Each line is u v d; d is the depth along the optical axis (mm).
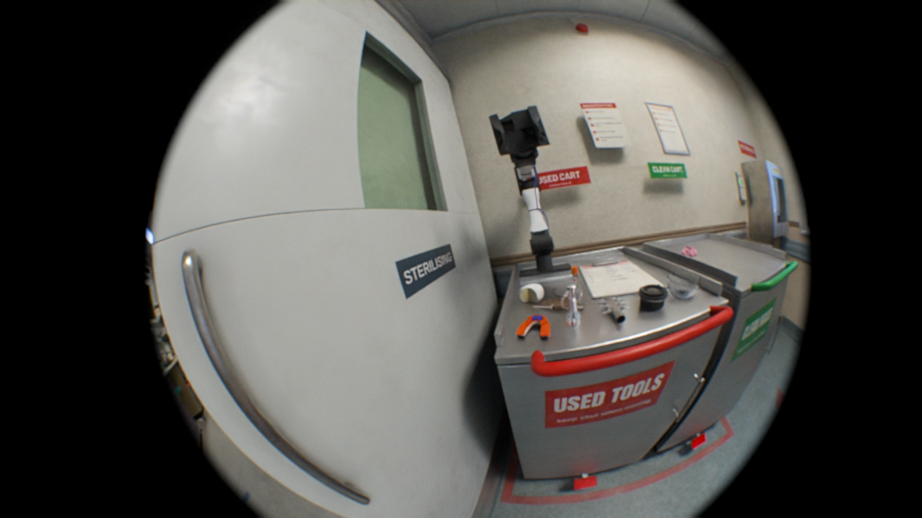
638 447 290
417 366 306
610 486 297
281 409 77
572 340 289
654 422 255
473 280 666
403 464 184
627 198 705
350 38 122
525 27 499
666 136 512
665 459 247
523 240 908
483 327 692
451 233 546
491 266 978
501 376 311
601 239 797
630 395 256
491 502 396
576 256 770
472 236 730
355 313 211
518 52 600
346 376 171
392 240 304
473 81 731
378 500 100
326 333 163
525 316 421
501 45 601
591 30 371
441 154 546
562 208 817
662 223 666
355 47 148
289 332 119
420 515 132
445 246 496
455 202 610
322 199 175
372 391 199
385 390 221
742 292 129
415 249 367
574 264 732
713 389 178
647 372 237
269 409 64
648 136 562
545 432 333
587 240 819
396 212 321
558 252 869
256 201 90
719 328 165
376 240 268
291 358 112
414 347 312
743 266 175
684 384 213
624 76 469
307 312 145
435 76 558
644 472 262
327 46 90
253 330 80
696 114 337
